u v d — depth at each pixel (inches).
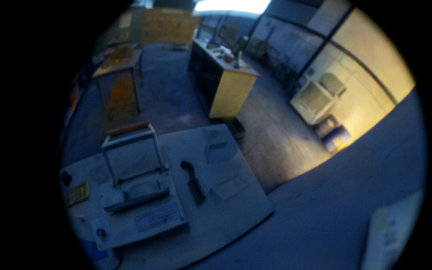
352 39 75.87
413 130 4.22
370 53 65.79
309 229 8.95
